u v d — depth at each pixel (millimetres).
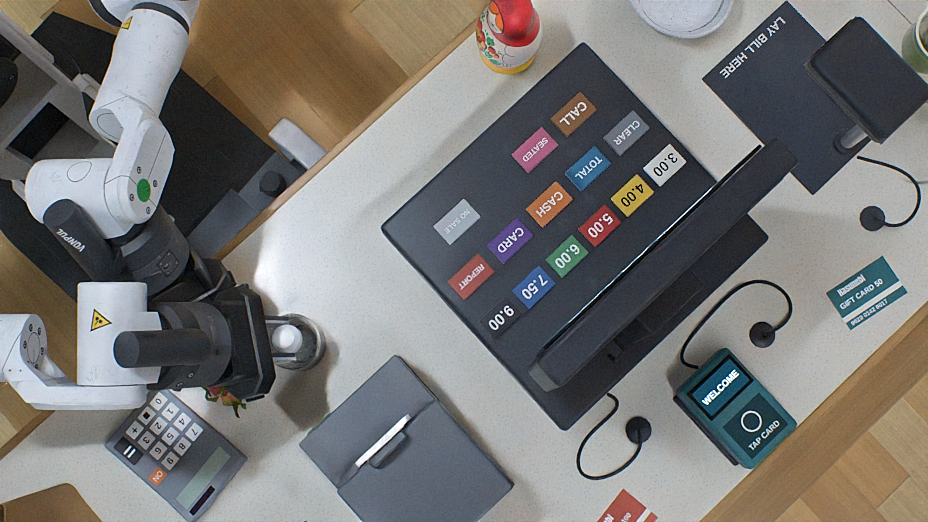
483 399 1516
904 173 1544
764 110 1555
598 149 1507
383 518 1373
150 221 1277
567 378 1171
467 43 1570
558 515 1499
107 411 1515
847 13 1574
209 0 2561
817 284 1532
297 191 1549
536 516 1499
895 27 1571
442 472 1379
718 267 1490
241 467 1507
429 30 2552
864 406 1740
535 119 1512
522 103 1514
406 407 1415
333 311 1529
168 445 1497
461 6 2558
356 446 1410
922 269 1534
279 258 1537
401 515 1373
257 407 1515
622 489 1501
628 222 1496
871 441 2449
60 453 1509
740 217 1192
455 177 1504
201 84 2539
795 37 1566
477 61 1567
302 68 2543
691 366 1496
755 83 1559
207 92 2363
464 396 1516
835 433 1736
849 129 1539
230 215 2312
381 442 1407
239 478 1505
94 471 1506
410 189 1548
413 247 1493
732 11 1574
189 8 1340
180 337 1194
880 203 1544
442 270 1490
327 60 2545
